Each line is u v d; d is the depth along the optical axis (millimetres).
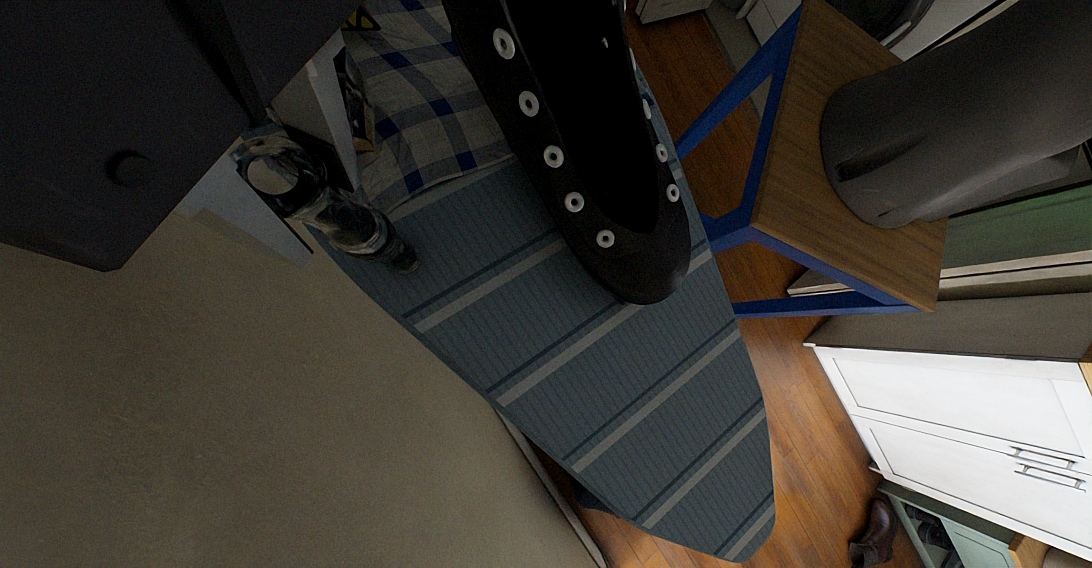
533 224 300
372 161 265
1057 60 293
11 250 145
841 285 1233
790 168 456
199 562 145
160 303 199
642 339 323
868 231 492
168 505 146
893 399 1234
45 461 119
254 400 223
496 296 286
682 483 324
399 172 270
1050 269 757
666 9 1338
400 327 622
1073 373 767
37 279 148
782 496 1407
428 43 284
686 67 1421
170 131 58
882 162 428
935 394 1086
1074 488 856
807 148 468
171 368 183
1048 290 981
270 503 191
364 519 252
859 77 511
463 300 278
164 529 140
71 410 134
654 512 314
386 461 325
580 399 301
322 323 366
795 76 472
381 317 557
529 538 594
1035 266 776
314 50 83
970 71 342
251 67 68
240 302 265
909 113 390
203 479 166
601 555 1141
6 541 102
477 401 861
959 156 375
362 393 358
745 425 350
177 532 144
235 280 274
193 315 217
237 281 276
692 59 1434
